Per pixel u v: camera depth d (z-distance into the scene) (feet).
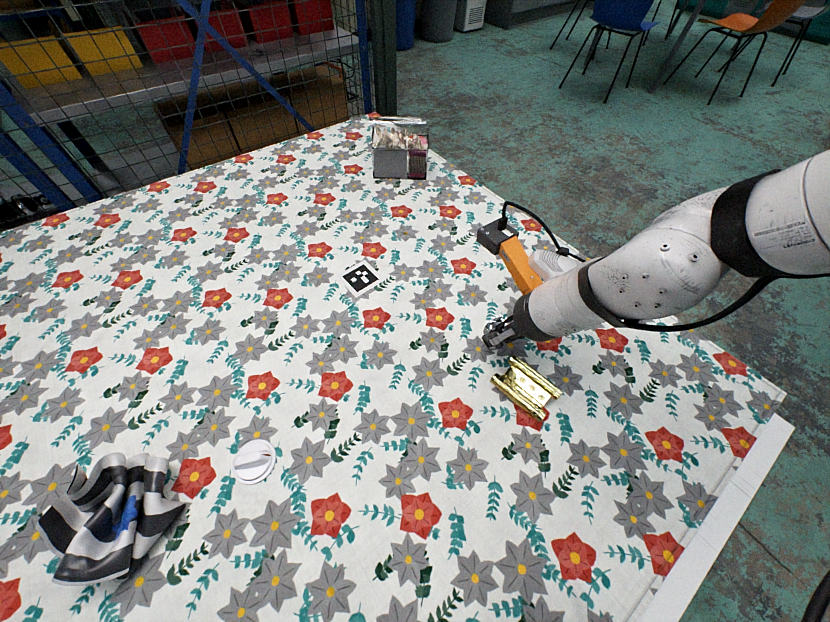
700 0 8.042
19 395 1.717
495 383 1.748
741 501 1.488
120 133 7.901
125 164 4.265
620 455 1.586
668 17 14.286
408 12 10.628
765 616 3.016
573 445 1.610
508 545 1.373
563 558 1.350
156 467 1.386
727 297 5.206
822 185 0.563
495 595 1.280
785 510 3.511
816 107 9.268
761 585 3.145
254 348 1.897
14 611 1.234
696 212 0.843
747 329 4.856
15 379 1.767
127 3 6.009
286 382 1.779
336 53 3.772
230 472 1.519
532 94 9.509
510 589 1.291
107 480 1.370
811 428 4.022
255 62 3.443
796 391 4.300
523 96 9.422
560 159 7.498
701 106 9.203
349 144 3.227
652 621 1.250
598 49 11.799
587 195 6.718
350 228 2.510
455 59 11.034
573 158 7.531
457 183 2.871
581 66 10.824
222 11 3.409
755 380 1.824
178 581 1.291
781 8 7.772
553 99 9.334
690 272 0.764
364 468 1.537
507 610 1.255
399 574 1.313
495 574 1.317
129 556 1.255
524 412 1.701
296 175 2.908
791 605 3.063
